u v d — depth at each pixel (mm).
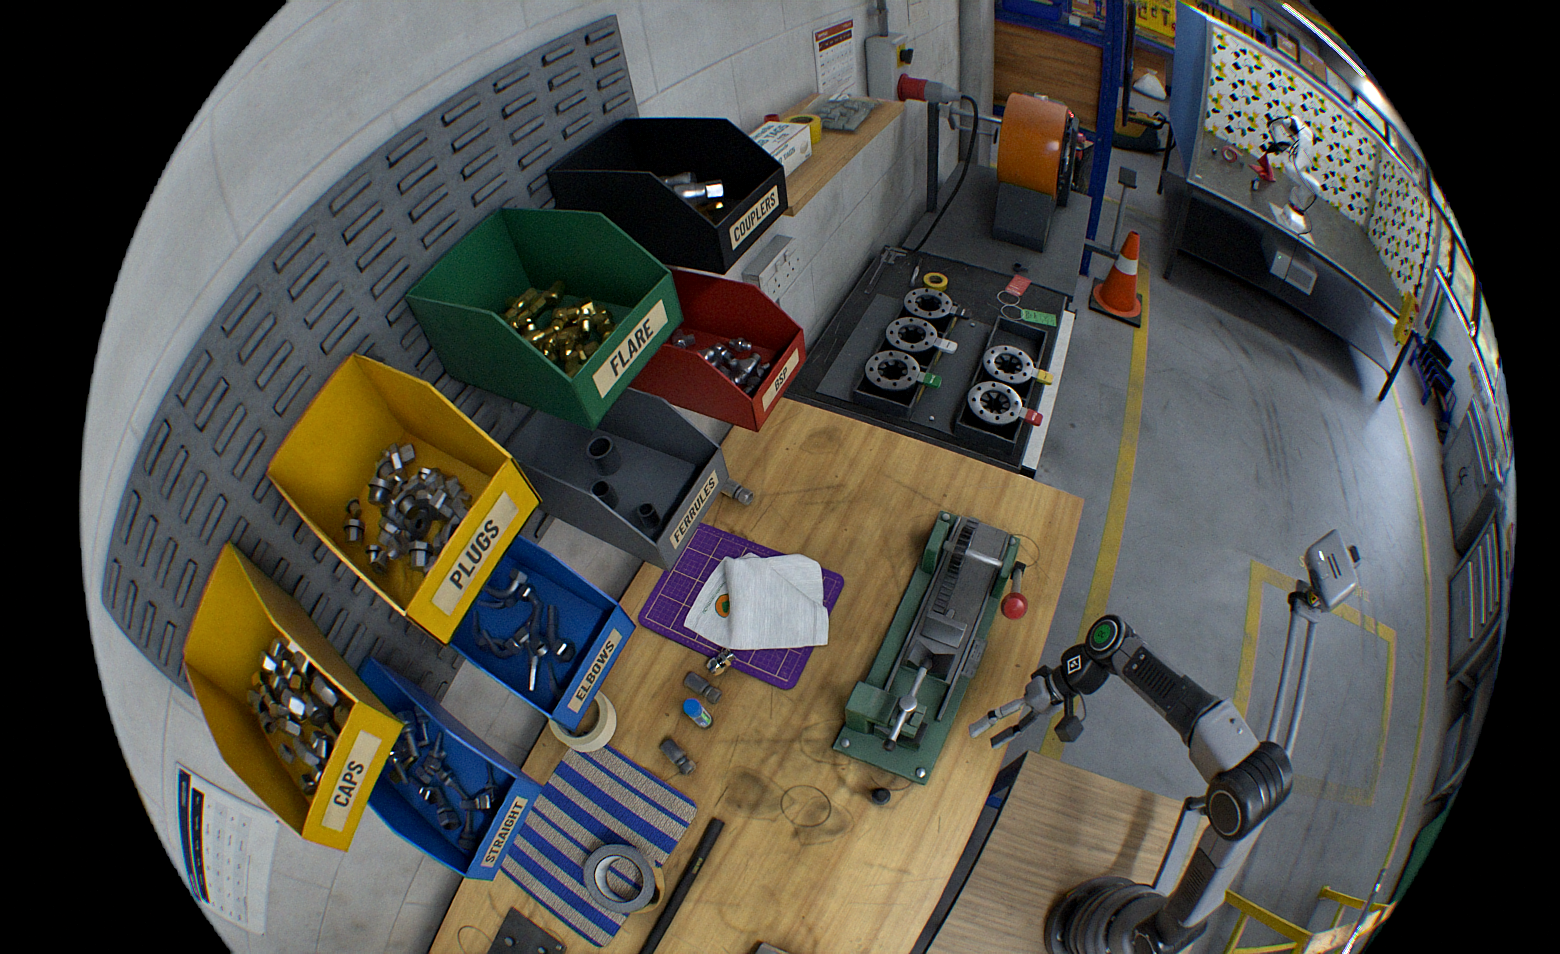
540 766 927
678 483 818
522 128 533
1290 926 732
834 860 821
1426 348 2123
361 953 547
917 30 1434
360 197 392
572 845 847
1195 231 2747
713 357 890
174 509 279
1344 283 2570
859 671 984
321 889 490
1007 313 1544
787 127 852
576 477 839
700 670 1008
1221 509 2051
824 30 1005
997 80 2213
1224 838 401
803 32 951
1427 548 1711
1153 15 4012
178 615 290
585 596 714
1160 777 1567
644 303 530
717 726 954
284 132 260
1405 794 1080
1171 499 2102
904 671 965
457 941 729
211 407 305
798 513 1153
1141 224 3147
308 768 361
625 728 960
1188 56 1938
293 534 449
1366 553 1812
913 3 1319
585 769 920
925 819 843
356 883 572
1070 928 778
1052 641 1875
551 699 670
